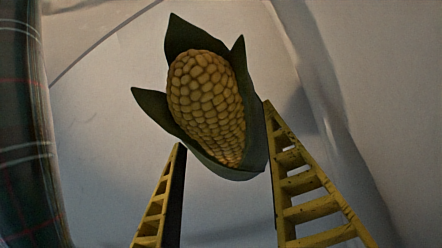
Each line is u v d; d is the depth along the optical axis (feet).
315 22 0.288
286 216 0.289
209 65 0.340
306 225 0.896
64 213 0.262
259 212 0.951
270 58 0.882
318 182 0.318
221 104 0.361
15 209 0.174
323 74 0.395
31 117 0.222
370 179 0.283
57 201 0.247
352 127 0.318
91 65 1.137
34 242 0.184
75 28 0.839
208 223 1.023
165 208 0.444
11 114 0.190
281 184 0.326
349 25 0.177
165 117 0.392
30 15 0.239
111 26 0.984
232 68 0.388
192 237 1.056
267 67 0.889
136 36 1.039
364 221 0.378
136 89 0.383
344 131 0.387
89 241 1.308
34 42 0.249
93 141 1.175
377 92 0.176
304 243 0.246
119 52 1.074
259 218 0.953
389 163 0.191
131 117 1.083
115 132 1.120
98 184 1.198
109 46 1.091
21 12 0.215
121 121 1.103
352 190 0.461
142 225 0.454
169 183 0.488
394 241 0.193
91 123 1.167
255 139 0.456
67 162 1.270
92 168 1.199
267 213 0.941
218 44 0.400
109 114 1.122
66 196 1.319
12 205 0.171
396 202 0.183
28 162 0.205
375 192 0.267
